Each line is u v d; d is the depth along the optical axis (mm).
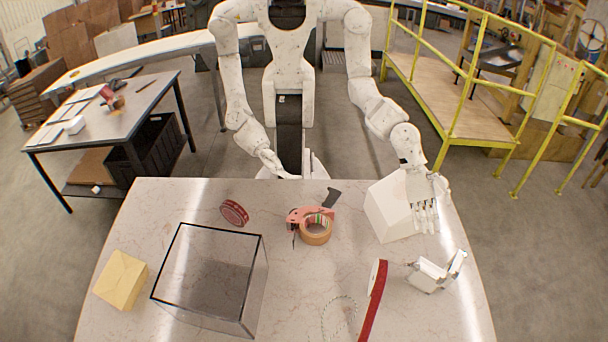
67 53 4077
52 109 2958
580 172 2272
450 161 2303
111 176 1737
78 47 4058
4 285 1081
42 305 1096
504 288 1361
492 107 2283
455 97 2338
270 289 703
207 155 2303
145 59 1940
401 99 3139
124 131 1223
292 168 1212
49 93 1964
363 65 861
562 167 2326
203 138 2486
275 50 847
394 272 738
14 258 1288
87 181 1690
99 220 1726
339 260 773
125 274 628
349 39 805
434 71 2827
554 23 2015
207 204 916
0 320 869
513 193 1956
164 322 599
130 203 902
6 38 4587
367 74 912
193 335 585
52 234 1555
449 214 892
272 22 771
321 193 964
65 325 1056
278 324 629
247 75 3564
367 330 586
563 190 2025
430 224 646
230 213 857
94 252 1512
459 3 1373
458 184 2085
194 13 3062
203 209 900
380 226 798
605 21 2981
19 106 2567
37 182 1996
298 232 840
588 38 1280
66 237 1561
